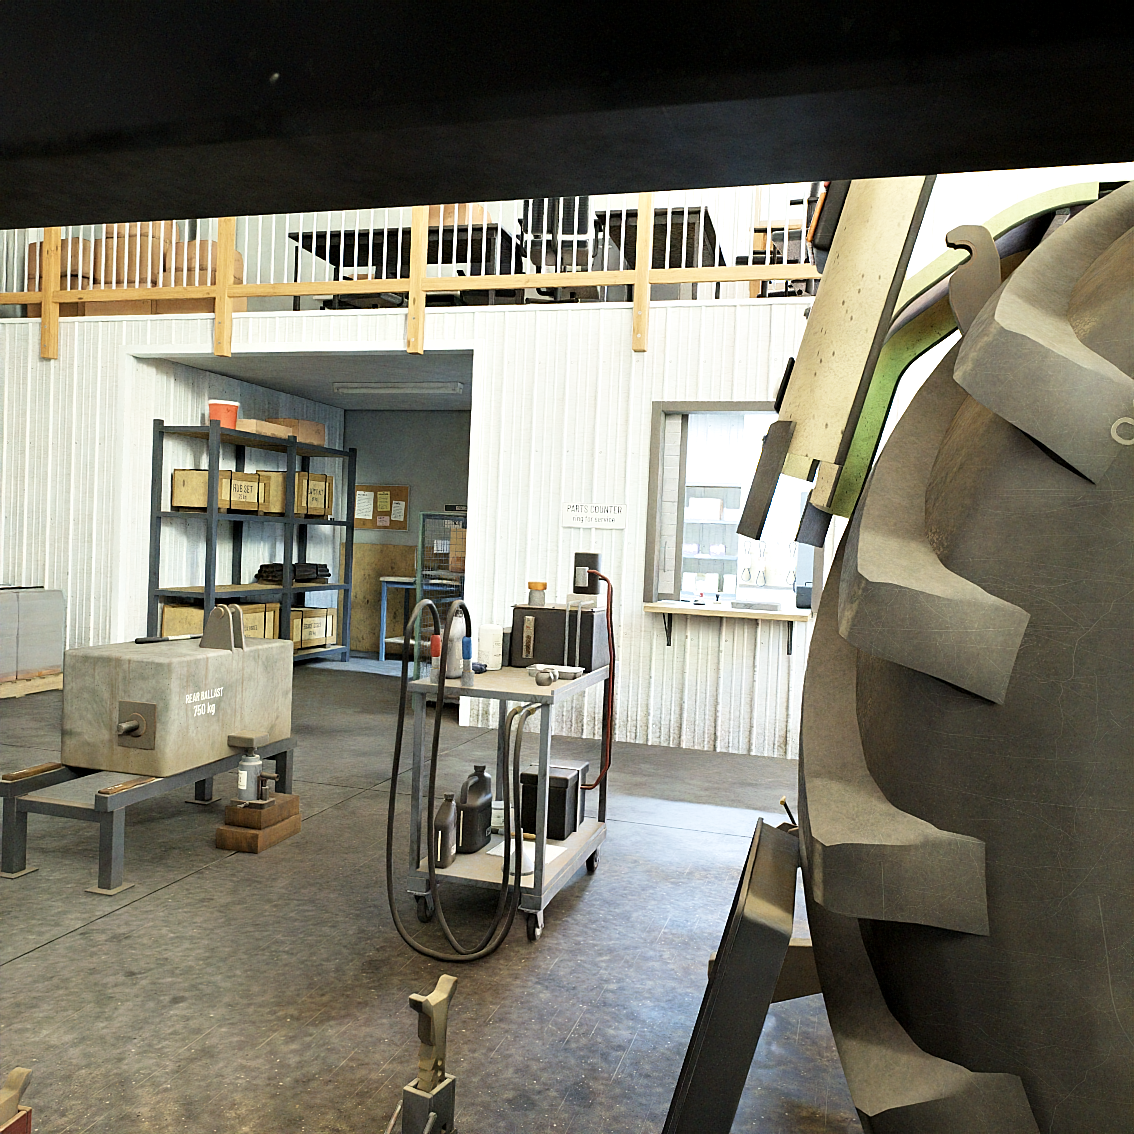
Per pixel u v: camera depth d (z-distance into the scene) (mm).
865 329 1382
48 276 7859
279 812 4233
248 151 147
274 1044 2579
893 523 1261
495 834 3808
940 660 1134
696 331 6507
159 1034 2606
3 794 3674
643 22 124
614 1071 2517
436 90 132
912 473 1349
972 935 1133
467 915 3506
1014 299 1189
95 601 7909
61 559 7993
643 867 4107
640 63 124
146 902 3503
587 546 6741
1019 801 1110
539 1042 2645
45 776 3827
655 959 3204
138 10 145
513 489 6887
